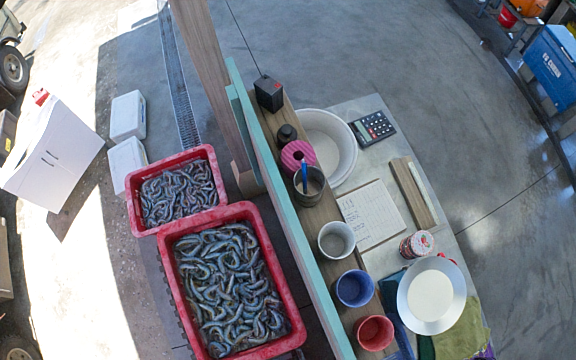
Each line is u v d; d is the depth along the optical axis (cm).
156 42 247.2
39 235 187.4
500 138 209.4
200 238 118.1
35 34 284.0
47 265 179.5
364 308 69.2
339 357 68.4
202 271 116.3
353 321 68.3
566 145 208.6
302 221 76.6
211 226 121.8
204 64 81.2
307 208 77.6
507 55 241.5
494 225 186.2
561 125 216.2
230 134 123.4
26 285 172.8
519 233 183.3
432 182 197.6
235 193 197.0
